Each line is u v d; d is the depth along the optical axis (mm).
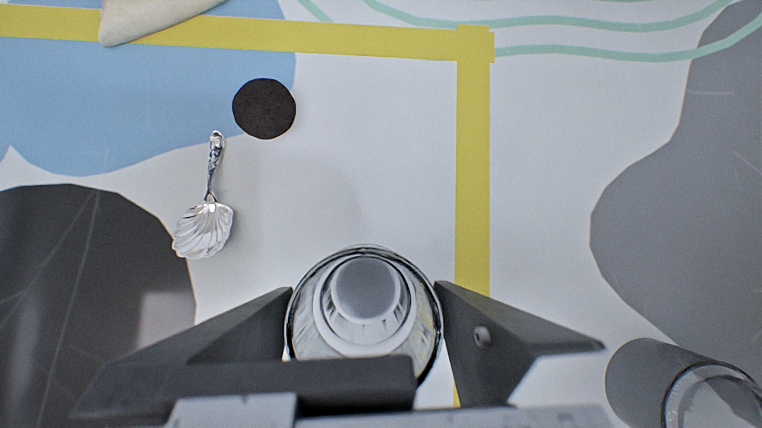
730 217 278
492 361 90
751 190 281
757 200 281
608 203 275
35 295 249
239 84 272
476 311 102
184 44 274
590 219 273
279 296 137
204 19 277
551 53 287
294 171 267
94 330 248
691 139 284
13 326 246
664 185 279
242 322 96
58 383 243
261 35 277
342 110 274
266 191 264
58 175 259
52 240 253
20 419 240
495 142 276
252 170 265
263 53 276
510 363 78
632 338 264
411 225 266
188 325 251
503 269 266
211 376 59
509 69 284
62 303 249
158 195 260
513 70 284
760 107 290
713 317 269
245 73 274
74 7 273
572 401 257
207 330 88
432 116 276
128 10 252
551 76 285
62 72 267
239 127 269
